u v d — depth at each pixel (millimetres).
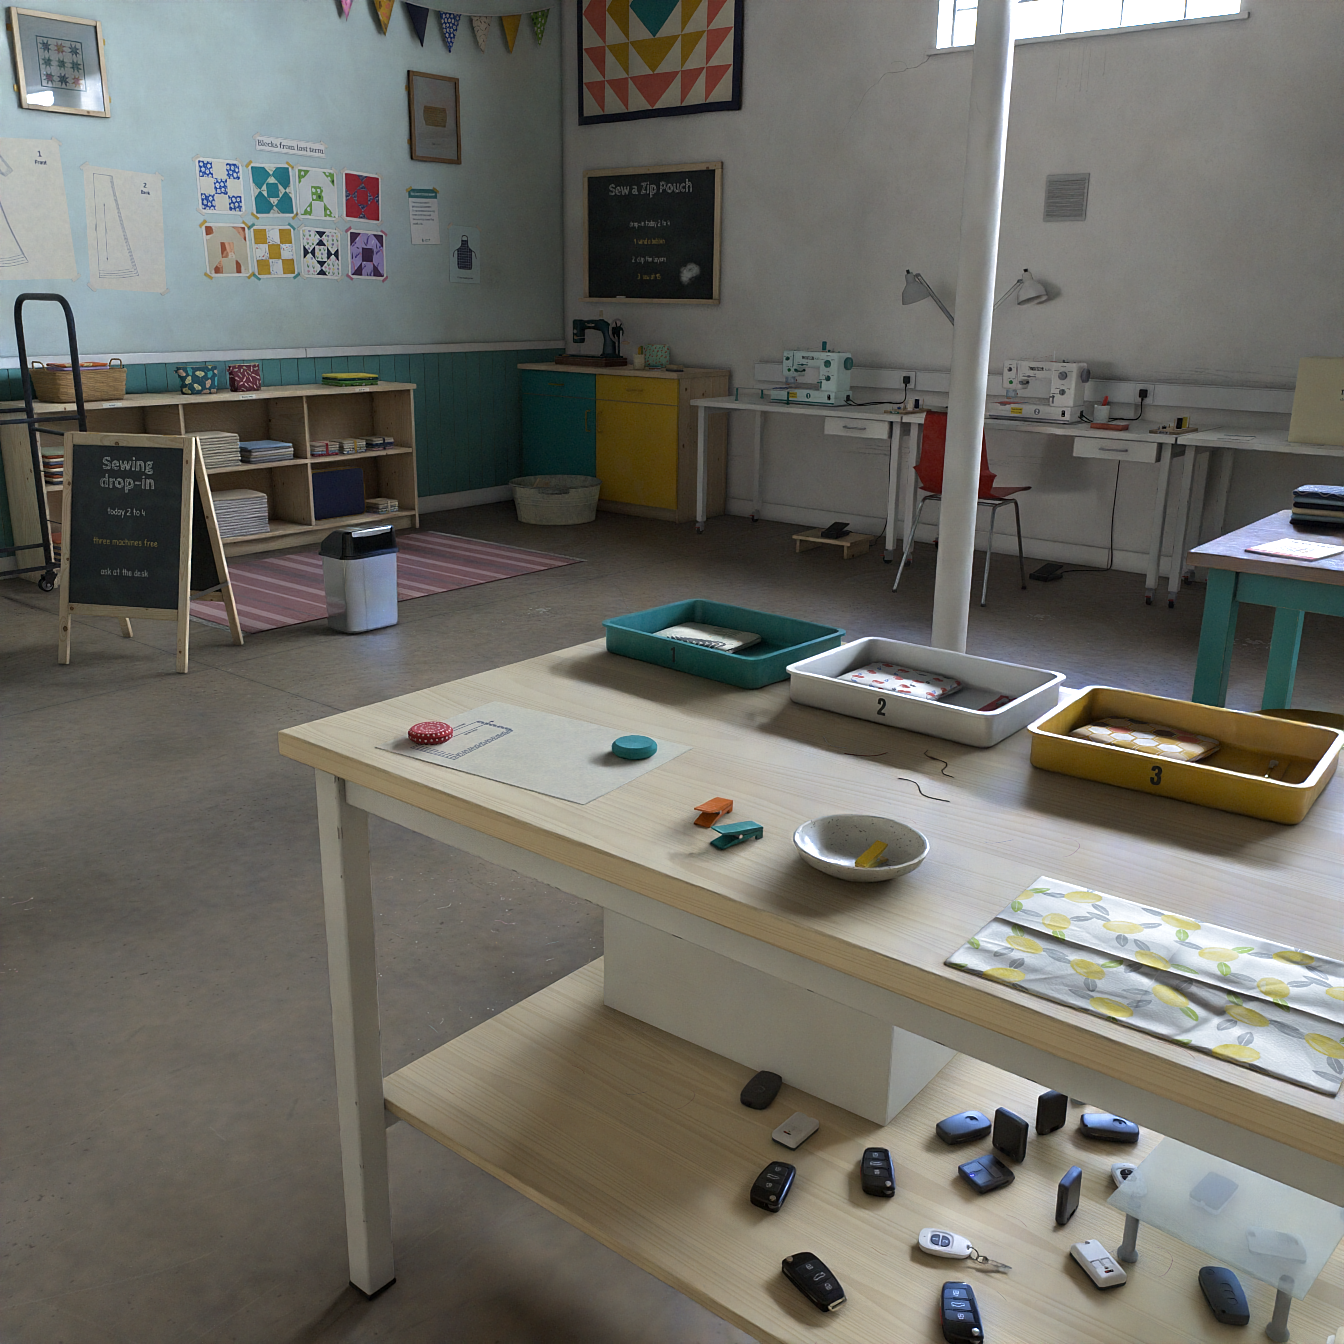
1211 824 1280
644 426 7477
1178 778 1329
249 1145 2031
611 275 8021
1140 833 1257
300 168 6687
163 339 6287
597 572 6183
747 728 1547
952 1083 1722
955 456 3923
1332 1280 1384
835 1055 1655
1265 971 1000
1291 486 5786
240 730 3928
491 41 7489
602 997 1923
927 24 6411
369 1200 1685
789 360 6808
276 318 6744
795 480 7482
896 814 1296
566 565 6329
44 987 2480
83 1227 1850
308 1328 1675
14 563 5921
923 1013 1053
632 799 1327
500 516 7678
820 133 6912
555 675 1751
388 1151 2020
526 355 8155
